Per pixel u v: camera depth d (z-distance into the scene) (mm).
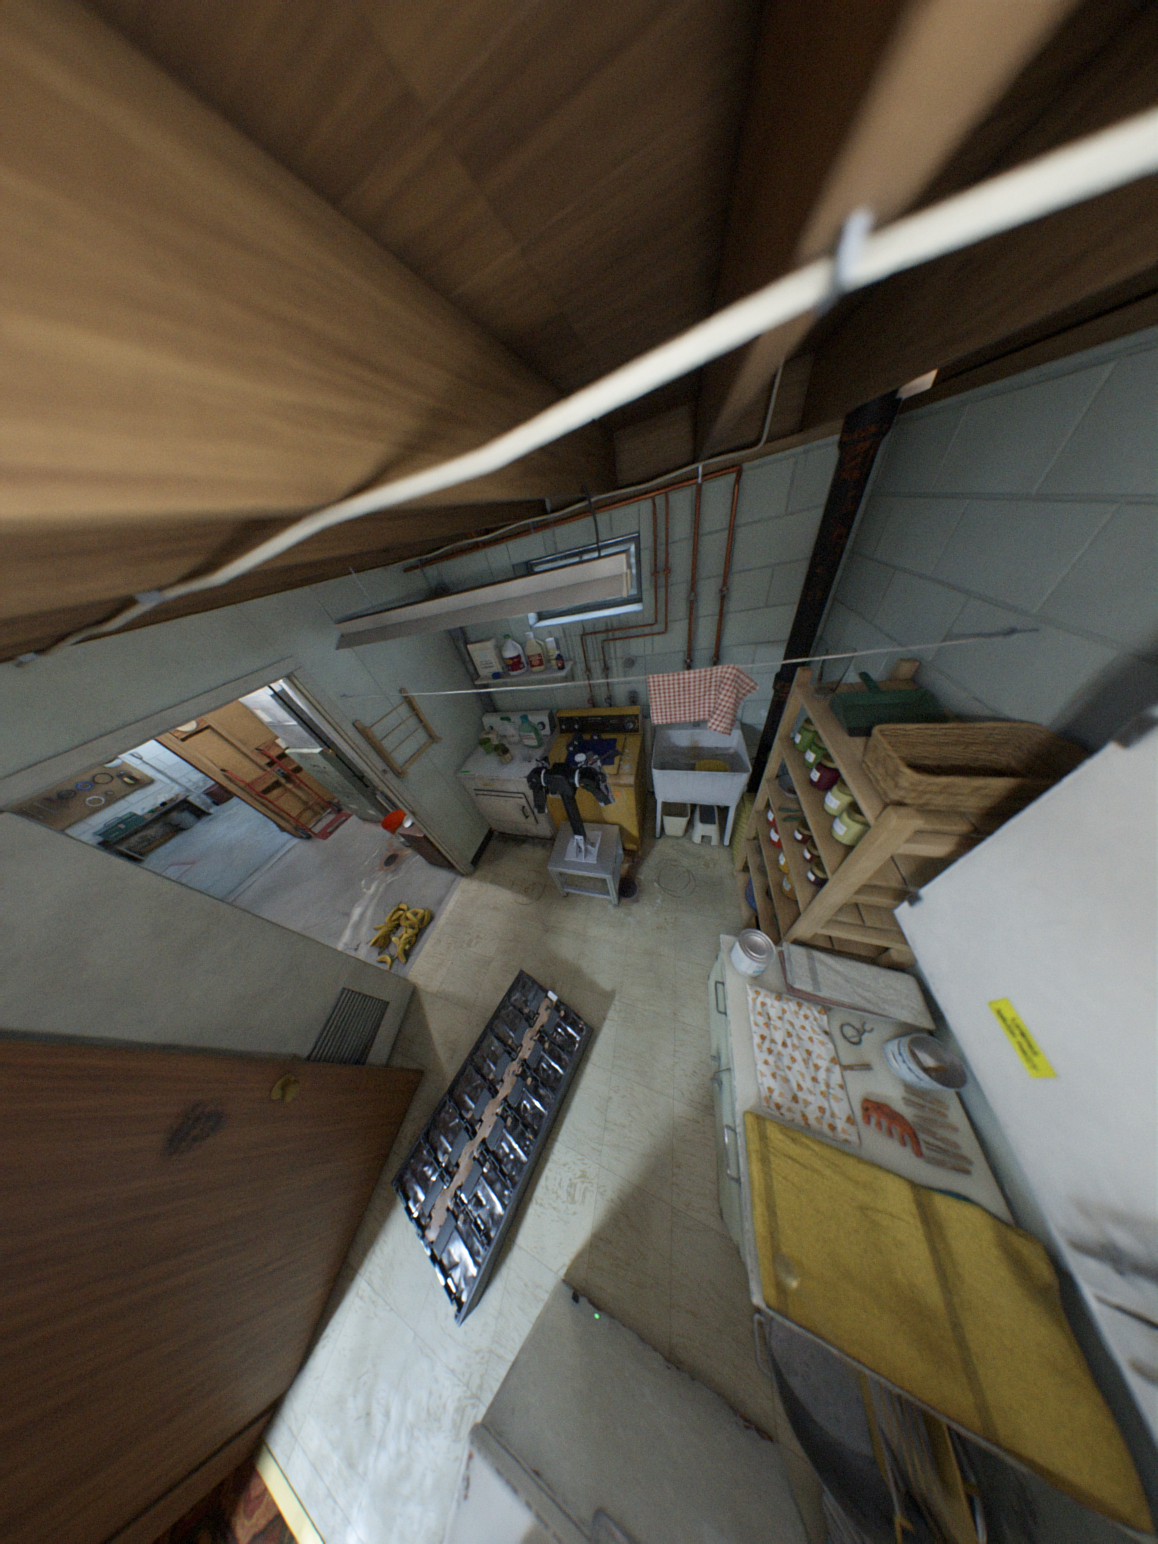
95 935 861
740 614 1658
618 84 252
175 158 189
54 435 155
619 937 1957
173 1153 808
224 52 186
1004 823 585
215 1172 884
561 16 210
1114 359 541
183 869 3679
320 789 3892
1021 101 374
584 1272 1113
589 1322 960
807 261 136
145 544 414
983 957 456
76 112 158
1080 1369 493
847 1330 580
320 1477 955
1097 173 108
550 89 243
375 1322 1134
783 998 969
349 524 667
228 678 1164
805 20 136
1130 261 315
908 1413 828
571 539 1648
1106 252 333
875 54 82
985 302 467
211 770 2900
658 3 217
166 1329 798
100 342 166
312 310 260
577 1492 578
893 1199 661
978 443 783
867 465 1084
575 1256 1142
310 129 226
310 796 3787
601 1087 1463
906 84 77
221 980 1102
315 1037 1381
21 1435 618
